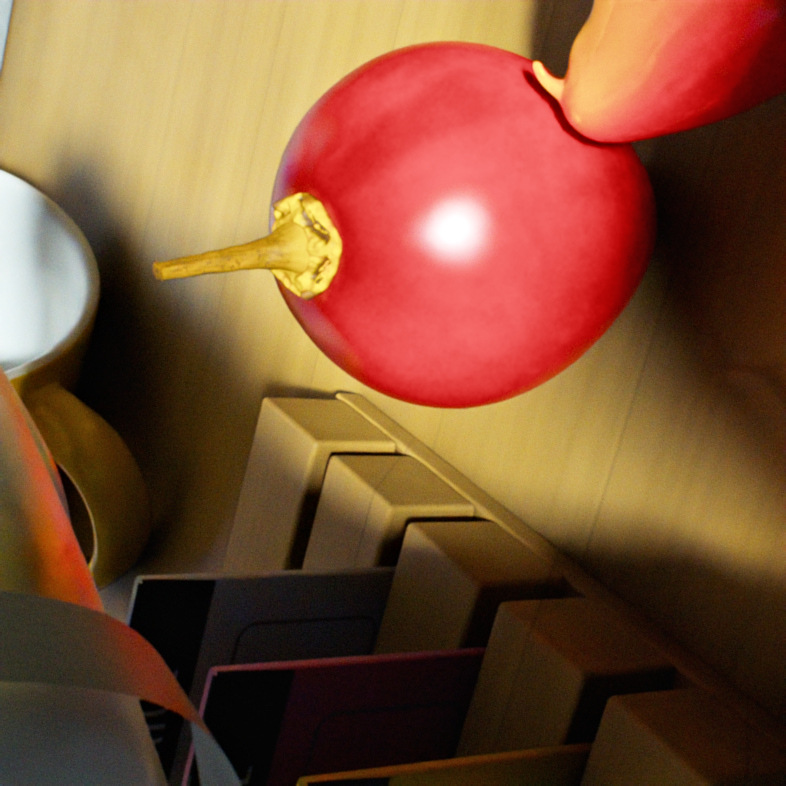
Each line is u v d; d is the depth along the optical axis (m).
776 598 0.218
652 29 0.182
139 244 0.394
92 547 0.412
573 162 0.207
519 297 0.205
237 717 0.216
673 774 0.200
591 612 0.235
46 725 0.065
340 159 0.207
